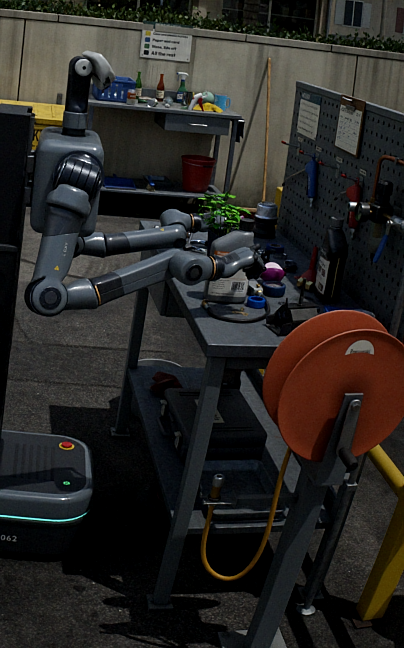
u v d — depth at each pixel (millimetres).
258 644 1792
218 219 2715
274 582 1768
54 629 1941
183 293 2305
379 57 7163
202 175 6821
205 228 2716
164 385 2879
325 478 1670
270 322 2069
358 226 2343
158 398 2854
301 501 1739
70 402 3428
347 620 1925
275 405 1801
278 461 2397
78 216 2074
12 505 2246
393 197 2128
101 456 2974
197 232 2991
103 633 1929
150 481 2798
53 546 2256
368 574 2151
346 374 1665
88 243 2618
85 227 2219
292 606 2024
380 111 2267
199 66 7177
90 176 2081
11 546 2262
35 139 6740
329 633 1873
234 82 7191
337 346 1662
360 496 2649
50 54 7170
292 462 2387
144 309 3085
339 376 1666
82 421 3258
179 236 2644
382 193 2063
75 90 2306
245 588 2134
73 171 2084
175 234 2643
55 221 2065
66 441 2596
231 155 6681
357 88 7194
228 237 2231
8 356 2358
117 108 7217
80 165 2097
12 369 3718
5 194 2275
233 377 2789
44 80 7193
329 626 1906
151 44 7154
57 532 2250
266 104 7211
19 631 1923
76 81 2303
